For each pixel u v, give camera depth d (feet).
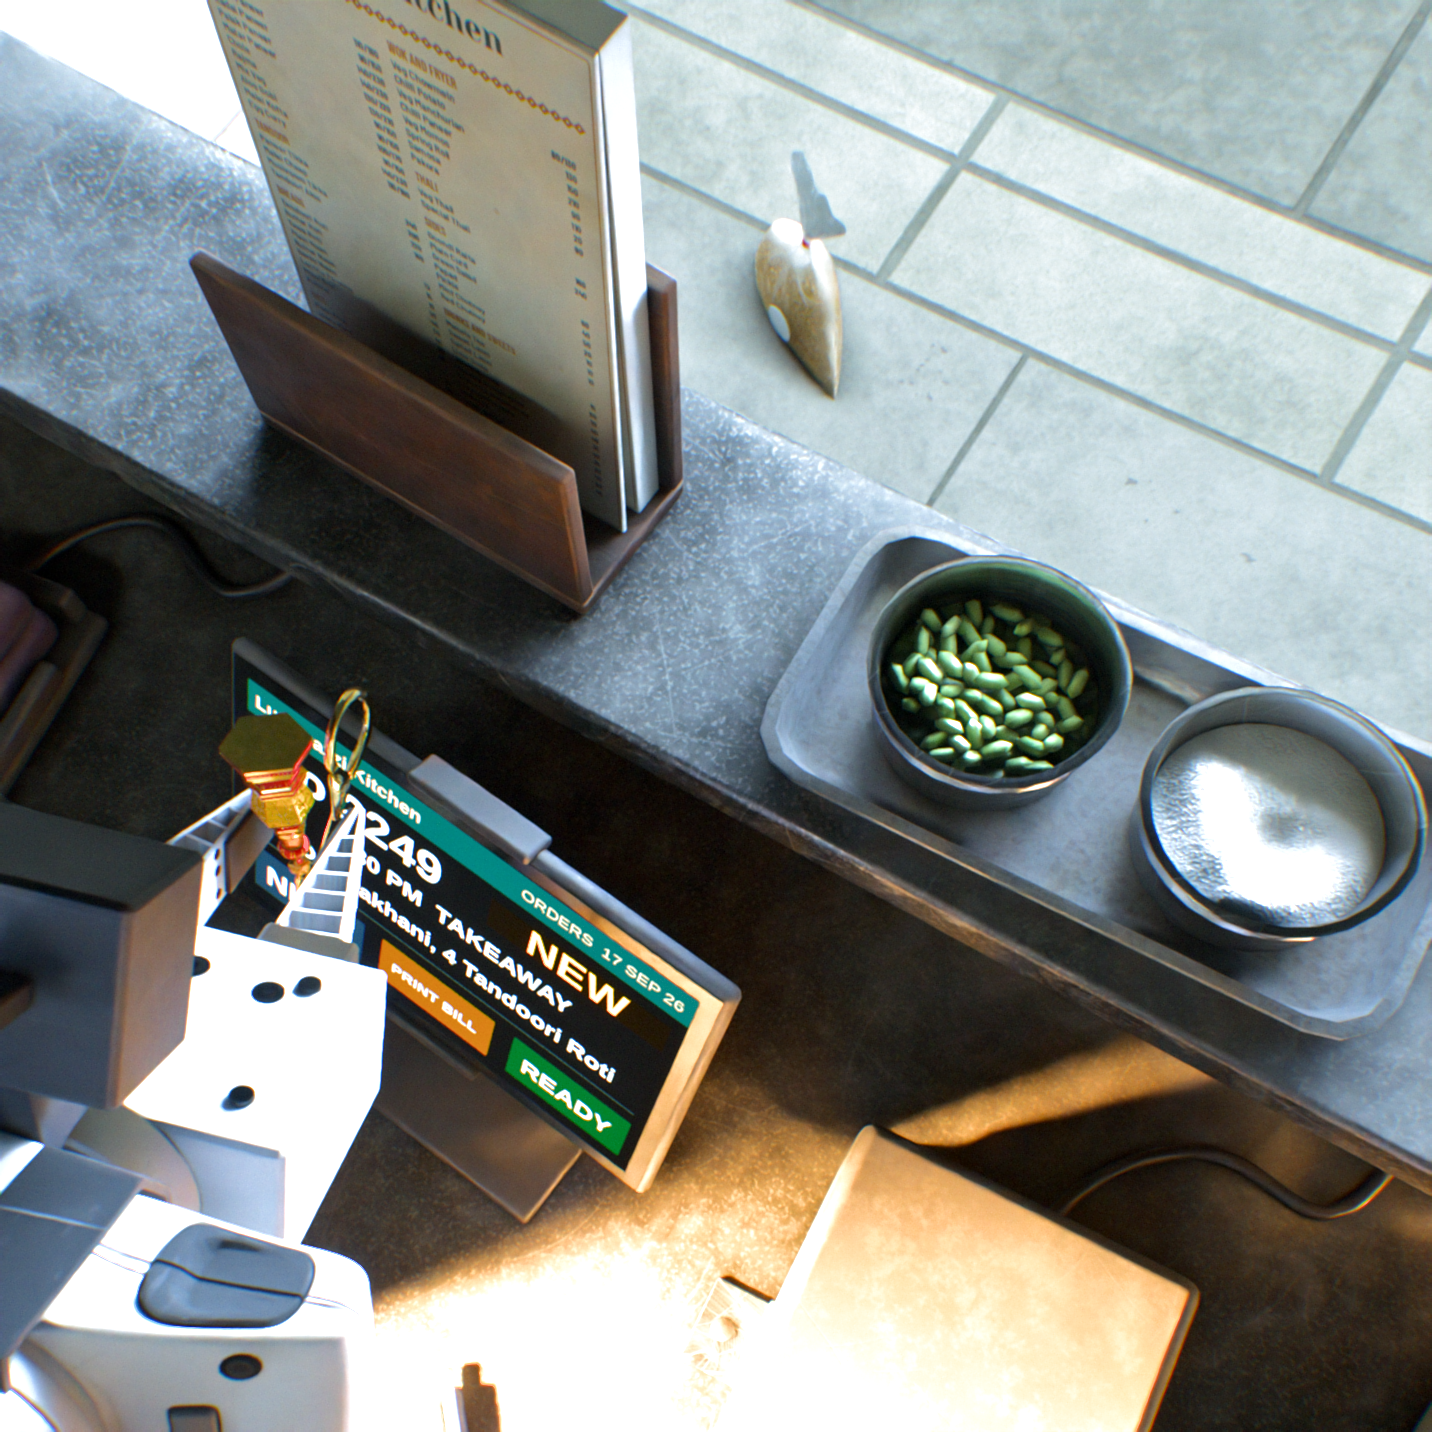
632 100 1.386
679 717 1.884
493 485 1.759
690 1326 2.274
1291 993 1.752
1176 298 6.520
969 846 1.813
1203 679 1.853
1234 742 1.764
